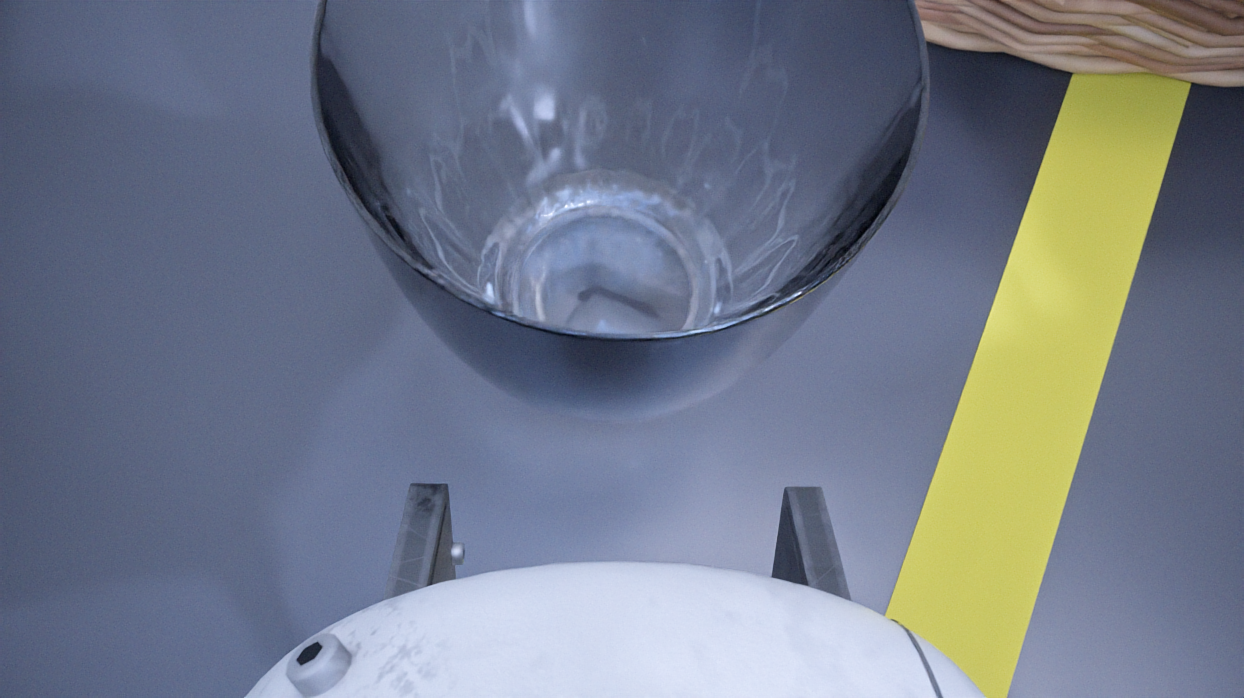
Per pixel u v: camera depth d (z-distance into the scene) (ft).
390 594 0.343
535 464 0.749
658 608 0.275
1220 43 0.790
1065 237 0.829
